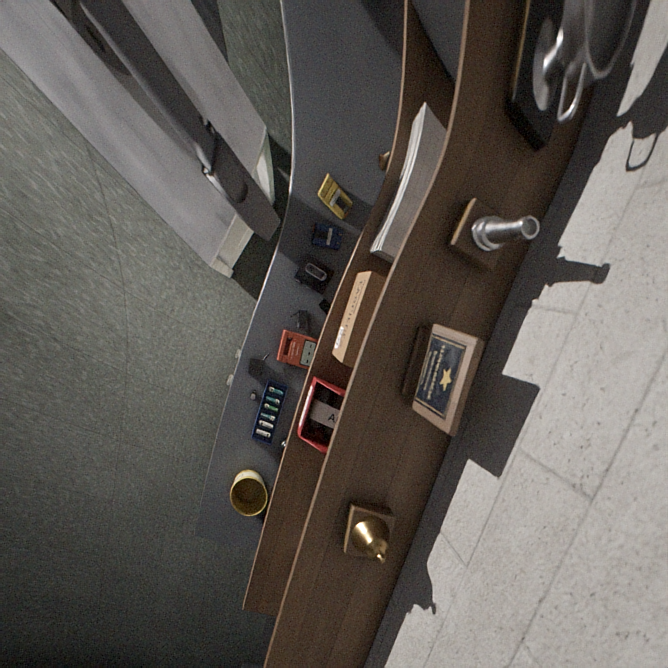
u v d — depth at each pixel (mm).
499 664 713
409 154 954
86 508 2056
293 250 1307
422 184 933
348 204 1291
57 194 1714
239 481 1579
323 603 1033
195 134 969
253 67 1747
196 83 1166
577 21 595
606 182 704
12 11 1115
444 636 868
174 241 1793
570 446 668
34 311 1782
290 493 1250
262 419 1521
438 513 983
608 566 569
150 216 1759
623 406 596
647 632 507
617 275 647
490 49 699
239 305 1976
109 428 1955
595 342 663
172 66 1155
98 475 2016
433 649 895
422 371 848
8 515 1998
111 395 1910
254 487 1614
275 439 1576
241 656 2858
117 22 932
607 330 646
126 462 2040
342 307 1092
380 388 875
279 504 1250
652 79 660
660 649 490
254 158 1216
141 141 1164
